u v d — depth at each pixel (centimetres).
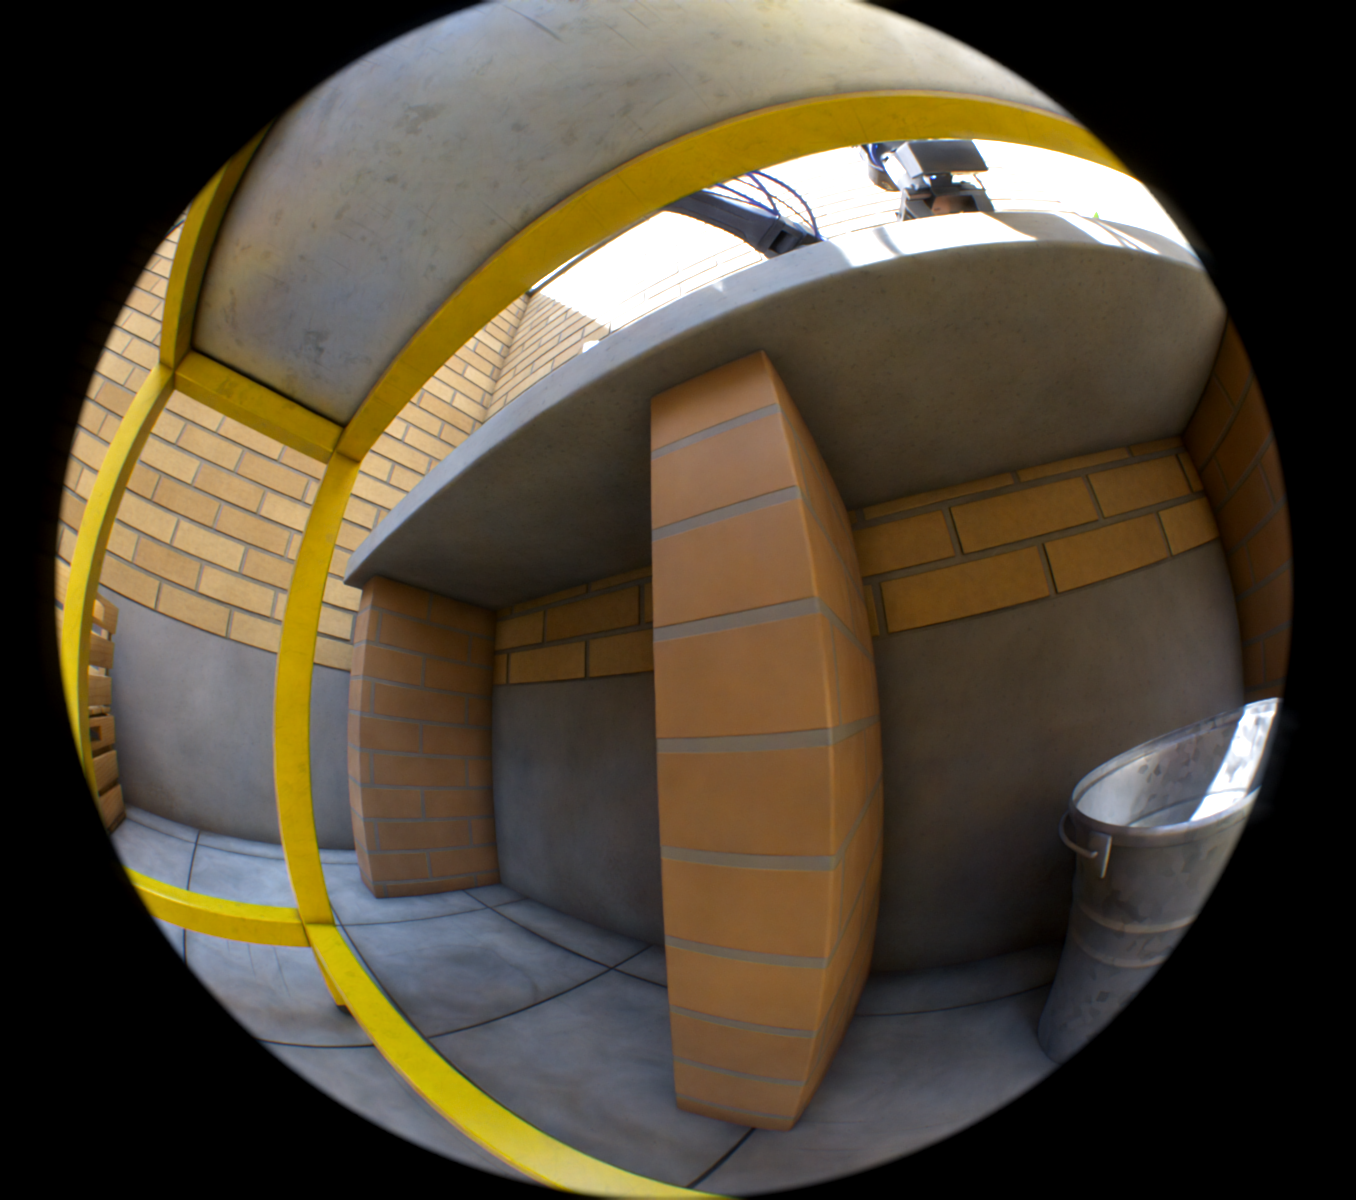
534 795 66.3
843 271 19.1
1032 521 35.7
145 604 25.6
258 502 57.2
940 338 22.5
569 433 34.7
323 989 12.4
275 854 37.9
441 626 73.0
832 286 20.2
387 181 10.3
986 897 26.0
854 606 33.4
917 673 40.3
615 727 60.8
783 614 20.4
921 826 34.4
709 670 21.8
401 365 23.3
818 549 22.6
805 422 34.0
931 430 33.3
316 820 54.5
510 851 66.2
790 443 23.3
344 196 9.5
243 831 35.6
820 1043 11.4
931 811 34.4
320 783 59.3
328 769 62.5
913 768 37.4
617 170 13.4
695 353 26.7
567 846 59.3
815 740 17.7
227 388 17.2
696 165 12.5
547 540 55.0
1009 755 31.2
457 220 15.6
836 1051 15.1
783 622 20.3
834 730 17.9
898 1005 20.3
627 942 46.0
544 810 64.1
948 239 15.0
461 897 54.0
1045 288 14.1
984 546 39.0
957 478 40.8
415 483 100.6
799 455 25.1
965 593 39.4
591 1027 23.3
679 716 22.0
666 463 27.7
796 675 19.1
